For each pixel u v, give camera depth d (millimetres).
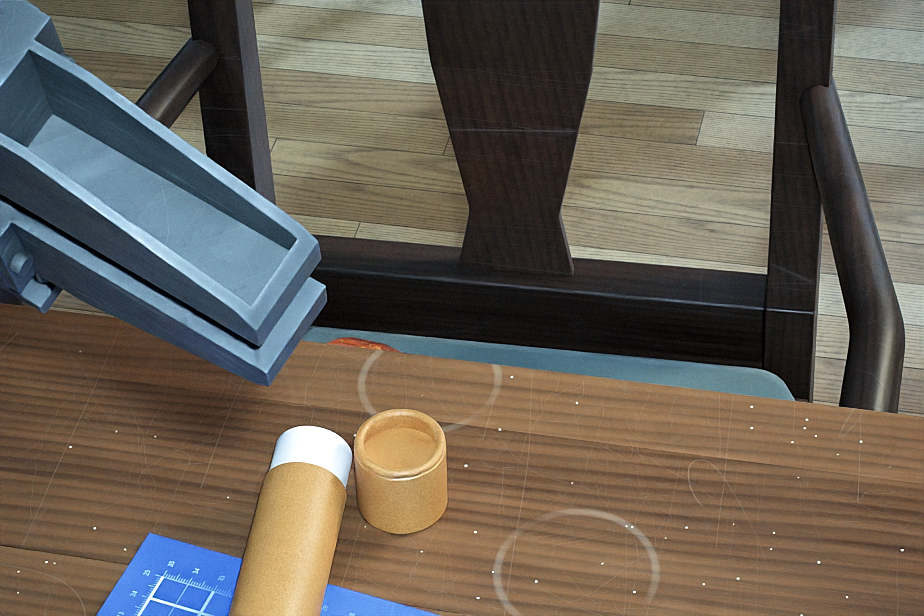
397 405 1109
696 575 1023
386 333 1570
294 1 2636
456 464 1079
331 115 2484
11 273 560
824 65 1395
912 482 1054
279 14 2620
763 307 1521
